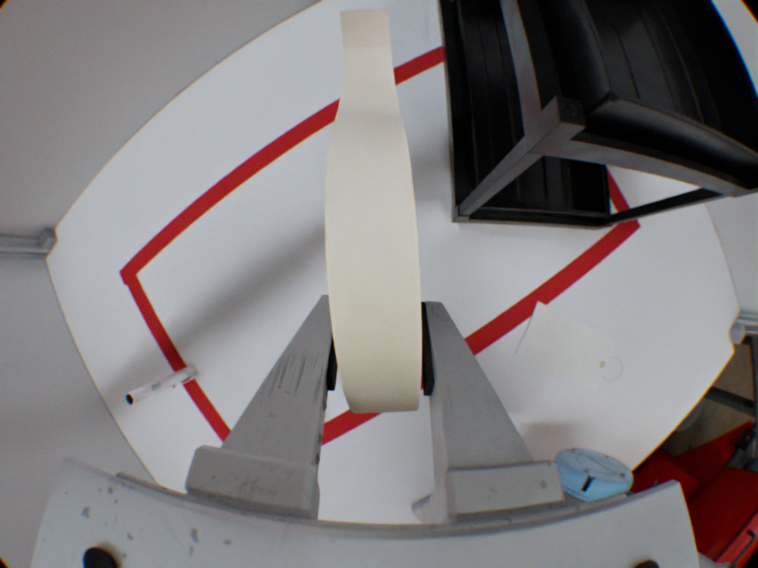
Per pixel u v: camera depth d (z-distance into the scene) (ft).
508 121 1.320
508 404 1.387
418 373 0.276
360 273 0.250
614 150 0.477
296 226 1.418
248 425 0.225
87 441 1.212
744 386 3.777
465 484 0.191
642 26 0.496
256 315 1.431
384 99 0.365
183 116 1.439
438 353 0.300
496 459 0.212
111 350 1.475
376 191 0.255
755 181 0.415
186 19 1.037
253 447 0.210
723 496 1.373
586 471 0.764
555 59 0.498
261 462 0.195
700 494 1.663
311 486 0.190
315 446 0.225
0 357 0.904
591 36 0.351
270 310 1.428
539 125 0.492
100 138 1.281
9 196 0.990
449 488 0.191
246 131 1.424
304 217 1.416
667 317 1.341
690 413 3.233
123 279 1.463
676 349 1.338
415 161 1.393
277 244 1.423
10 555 0.364
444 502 0.189
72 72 0.823
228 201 1.431
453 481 0.193
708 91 0.484
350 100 0.362
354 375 0.277
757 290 1.093
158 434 1.468
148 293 1.457
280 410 0.239
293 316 1.424
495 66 1.317
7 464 0.660
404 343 0.261
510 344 1.384
